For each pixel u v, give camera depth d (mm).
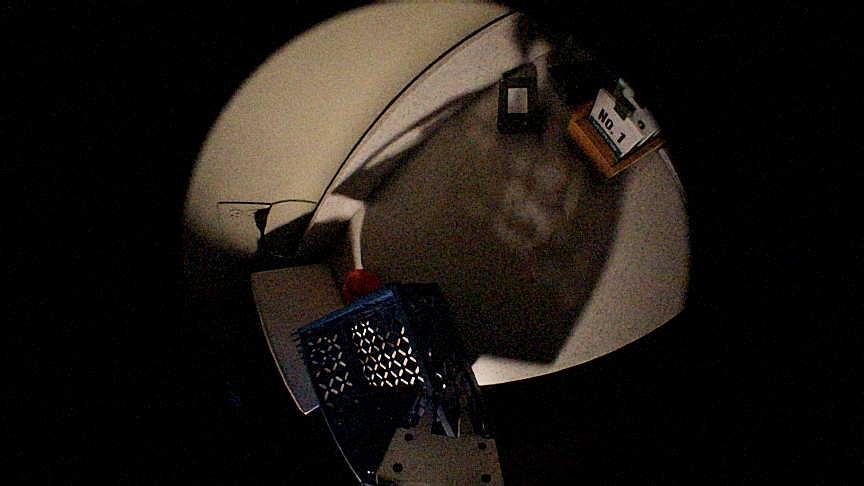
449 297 313
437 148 295
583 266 199
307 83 138
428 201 315
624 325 166
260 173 209
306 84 138
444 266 312
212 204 173
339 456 1580
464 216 284
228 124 106
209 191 151
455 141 276
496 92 226
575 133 154
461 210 285
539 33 124
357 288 344
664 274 129
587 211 190
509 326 261
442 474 56
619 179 158
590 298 195
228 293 430
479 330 288
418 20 114
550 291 226
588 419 772
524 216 236
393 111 217
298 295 391
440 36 145
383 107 237
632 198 151
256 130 146
